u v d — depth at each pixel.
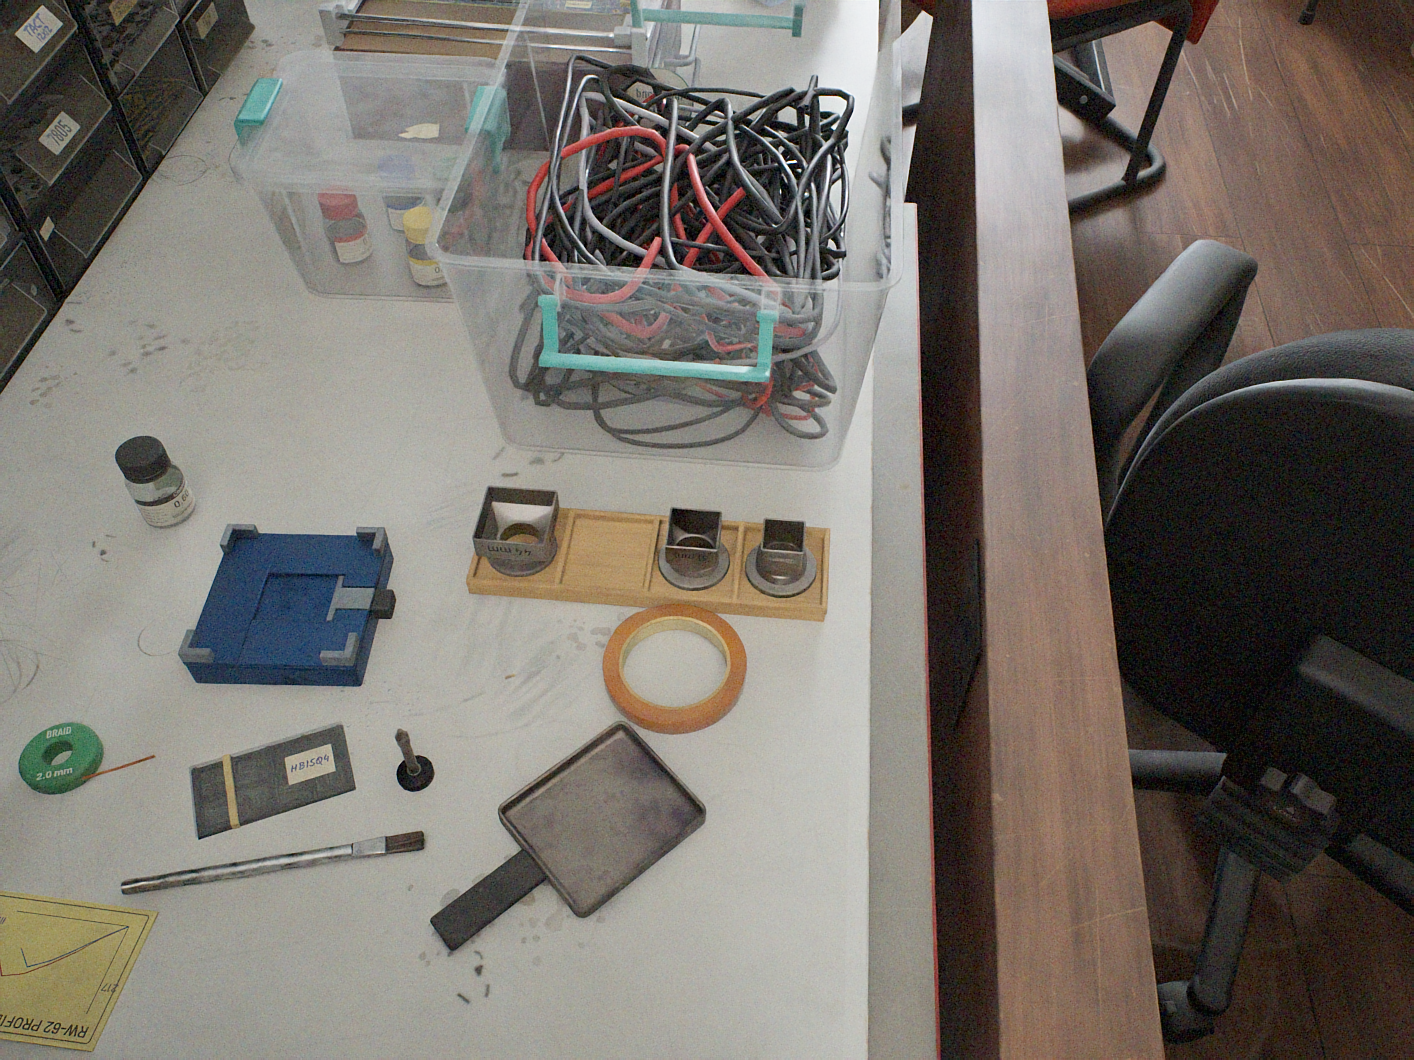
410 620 0.754
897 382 0.938
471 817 0.667
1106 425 1.048
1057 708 0.659
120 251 0.990
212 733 0.700
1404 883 1.322
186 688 0.720
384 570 0.759
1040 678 0.671
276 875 0.645
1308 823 0.864
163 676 0.725
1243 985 1.360
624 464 0.842
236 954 0.618
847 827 0.666
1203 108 2.549
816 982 0.611
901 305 0.999
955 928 0.705
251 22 1.235
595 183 0.901
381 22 1.021
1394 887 1.324
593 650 0.740
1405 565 0.708
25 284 0.914
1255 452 0.718
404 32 1.053
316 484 0.827
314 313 0.943
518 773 0.685
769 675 0.730
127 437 0.854
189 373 0.897
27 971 0.610
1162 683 0.983
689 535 0.775
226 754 0.686
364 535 0.757
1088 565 0.724
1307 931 1.401
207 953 0.618
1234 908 1.301
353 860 0.651
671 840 0.646
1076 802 0.622
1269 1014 1.340
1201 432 0.739
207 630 0.716
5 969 0.611
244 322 0.935
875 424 0.908
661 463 0.843
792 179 0.841
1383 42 2.726
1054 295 0.889
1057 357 0.845
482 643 0.743
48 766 0.673
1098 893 0.591
